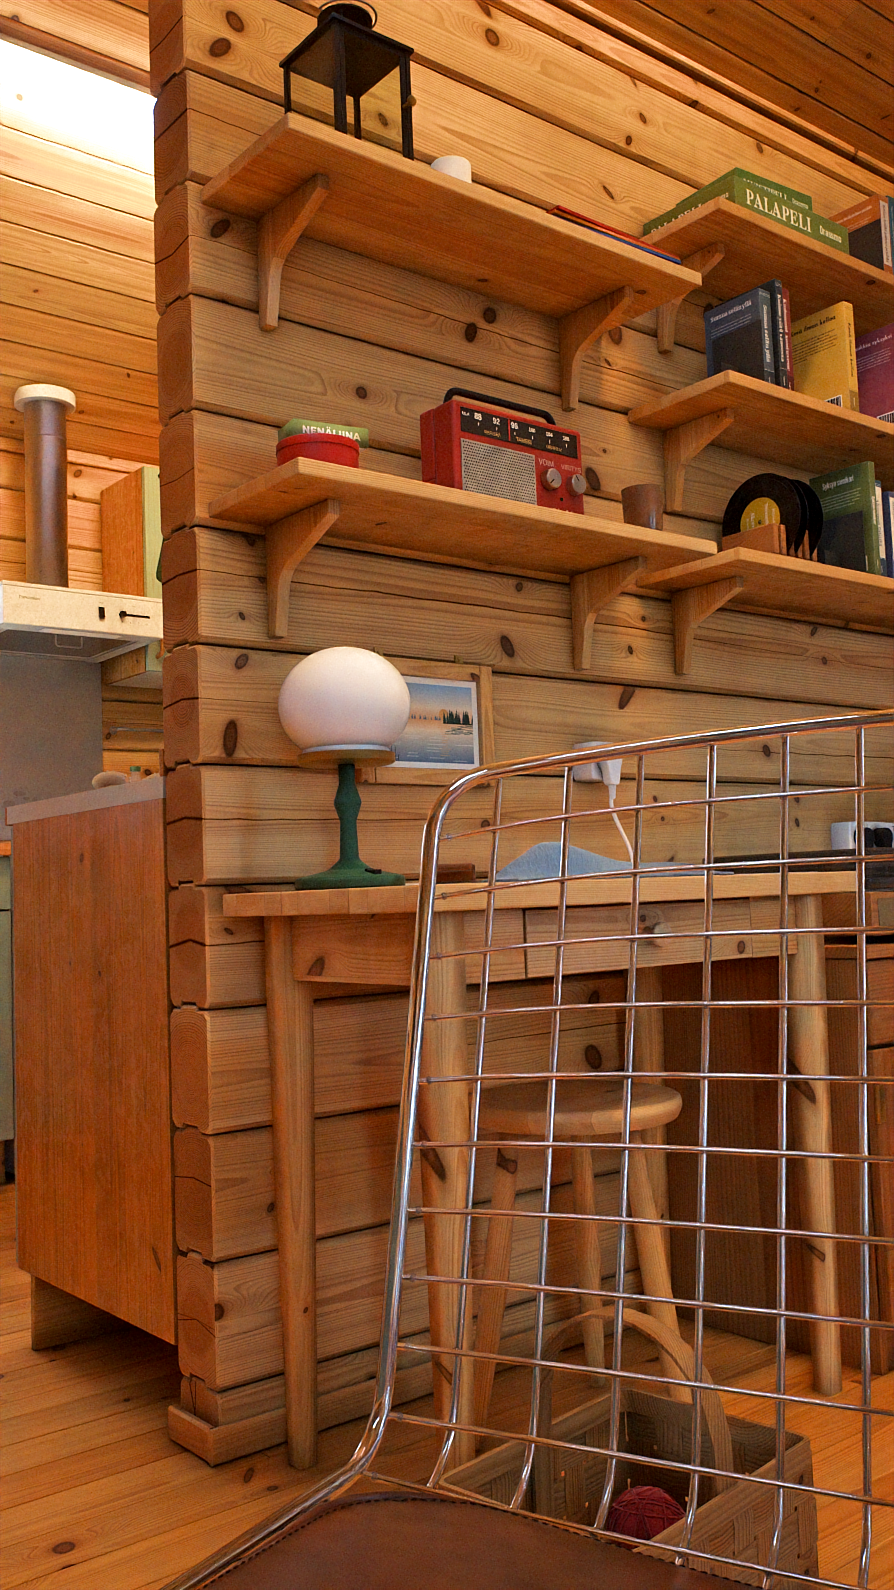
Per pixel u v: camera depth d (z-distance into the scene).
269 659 1.900
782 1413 0.587
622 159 2.471
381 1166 1.943
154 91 1.972
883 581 2.473
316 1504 0.544
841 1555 1.441
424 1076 1.516
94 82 3.201
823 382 2.533
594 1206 1.926
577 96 2.410
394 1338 0.605
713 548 2.174
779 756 2.607
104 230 3.674
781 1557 1.323
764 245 2.402
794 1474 1.349
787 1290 2.086
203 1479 1.694
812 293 2.606
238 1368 1.773
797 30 3.714
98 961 2.055
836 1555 1.441
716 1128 2.201
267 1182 1.824
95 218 3.630
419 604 2.079
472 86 2.259
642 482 2.428
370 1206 1.925
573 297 2.241
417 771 2.022
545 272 2.146
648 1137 2.155
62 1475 1.721
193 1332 1.805
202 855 1.813
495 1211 0.629
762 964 2.136
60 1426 1.884
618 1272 0.621
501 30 2.303
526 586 2.225
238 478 1.894
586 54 2.452
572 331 2.296
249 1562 0.482
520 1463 1.401
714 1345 2.113
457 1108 1.509
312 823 1.921
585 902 1.604
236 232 1.928
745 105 2.738
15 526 4.299
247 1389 1.784
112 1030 2.012
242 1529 1.554
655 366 2.478
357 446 1.816
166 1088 1.875
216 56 1.933
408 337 2.112
